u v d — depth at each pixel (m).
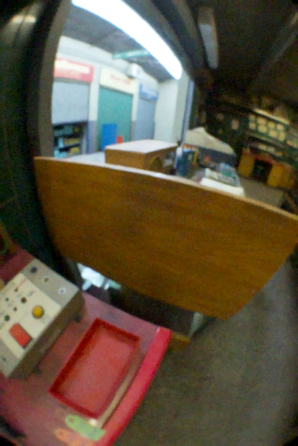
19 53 0.169
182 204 0.256
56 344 0.192
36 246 0.579
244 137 4.379
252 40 0.925
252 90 2.876
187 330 0.632
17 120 0.328
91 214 0.352
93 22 1.504
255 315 1.013
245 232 0.235
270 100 3.103
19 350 0.125
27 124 0.366
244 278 0.281
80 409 0.094
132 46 3.212
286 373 0.491
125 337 0.228
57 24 0.148
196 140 1.100
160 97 7.962
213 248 0.275
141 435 0.274
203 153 1.114
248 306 1.095
